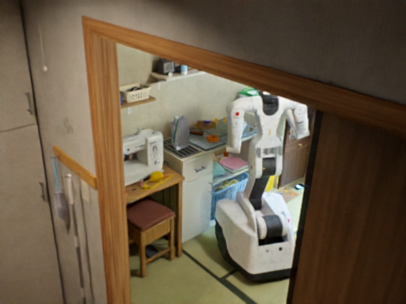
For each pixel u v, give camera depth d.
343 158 0.872
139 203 3.095
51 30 1.725
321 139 0.900
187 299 2.852
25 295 2.438
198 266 3.151
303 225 1.004
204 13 1.029
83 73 1.611
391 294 0.873
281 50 0.885
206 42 1.051
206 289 2.942
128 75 2.934
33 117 2.101
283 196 4.066
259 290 2.950
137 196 2.705
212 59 1.040
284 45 0.876
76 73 1.658
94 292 2.200
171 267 3.131
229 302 2.841
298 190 4.186
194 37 1.080
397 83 0.721
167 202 3.315
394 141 0.779
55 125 1.978
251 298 2.881
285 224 2.926
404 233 0.814
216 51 1.033
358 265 0.916
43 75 1.923
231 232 3.063
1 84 1.944
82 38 1.541
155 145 2.857
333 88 0.808
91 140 1.721
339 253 0.947
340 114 0.821
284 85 0.899
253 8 0.911
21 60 1.966
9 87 1.972
